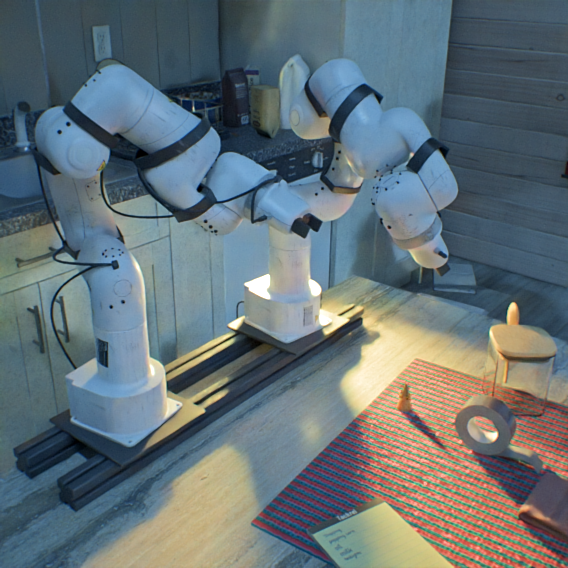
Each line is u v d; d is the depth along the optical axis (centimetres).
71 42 238.9
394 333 150.7
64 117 92.7
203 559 94.2
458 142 364.8
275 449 115.2
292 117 119.9
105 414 108.7
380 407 125.6
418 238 107.7
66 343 197.4
